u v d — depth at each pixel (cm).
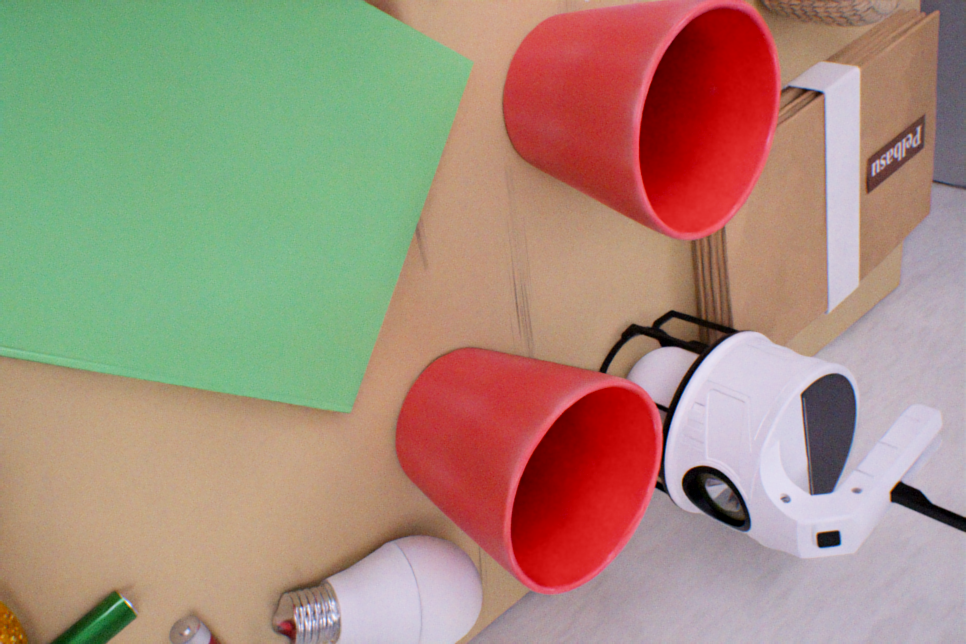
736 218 64.1
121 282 39.9
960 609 60.7
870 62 69.6
